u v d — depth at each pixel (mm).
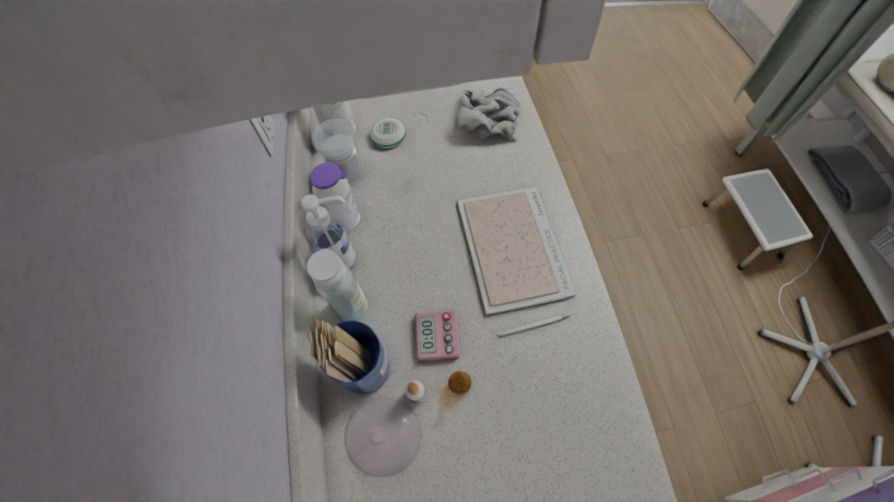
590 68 2227
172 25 85
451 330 629
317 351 483
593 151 1938
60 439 178
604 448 558
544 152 811
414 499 534
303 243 669
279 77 105
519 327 641
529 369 616
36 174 191
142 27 84
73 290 208
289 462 469
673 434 1343
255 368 439
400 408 593
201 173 388
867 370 1405
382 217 747
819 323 1507
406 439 572
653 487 530
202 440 308
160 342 282
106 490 199
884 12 978
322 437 571
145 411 249
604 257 1674
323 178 622
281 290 572
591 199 1808
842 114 1786
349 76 110
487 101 829
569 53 118
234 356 396
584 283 679
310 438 521
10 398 156
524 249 694
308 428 522
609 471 543
